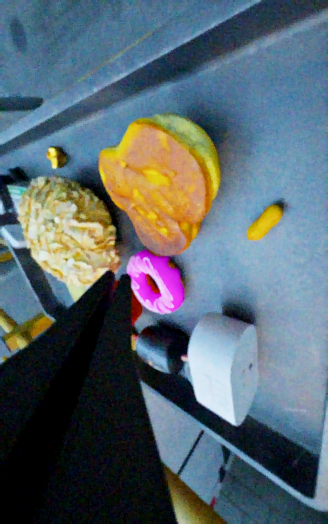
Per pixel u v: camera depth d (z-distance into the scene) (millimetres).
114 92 227
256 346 293
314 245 204
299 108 170
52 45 1447
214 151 193
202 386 277
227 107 200
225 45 167
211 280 302
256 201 220
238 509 2411
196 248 294
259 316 278
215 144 221
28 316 1476
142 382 468
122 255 413
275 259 233
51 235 311
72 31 1303
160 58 166
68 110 260
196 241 289
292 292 237
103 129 306
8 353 1204
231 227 249
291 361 277
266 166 201
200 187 190
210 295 315
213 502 1923
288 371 286
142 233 284
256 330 290
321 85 157
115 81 195
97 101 248
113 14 1108
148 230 272
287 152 187
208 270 297
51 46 1456
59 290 747
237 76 186
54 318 728
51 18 1358
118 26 1118
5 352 1218
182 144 177
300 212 200
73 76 1449
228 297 296
